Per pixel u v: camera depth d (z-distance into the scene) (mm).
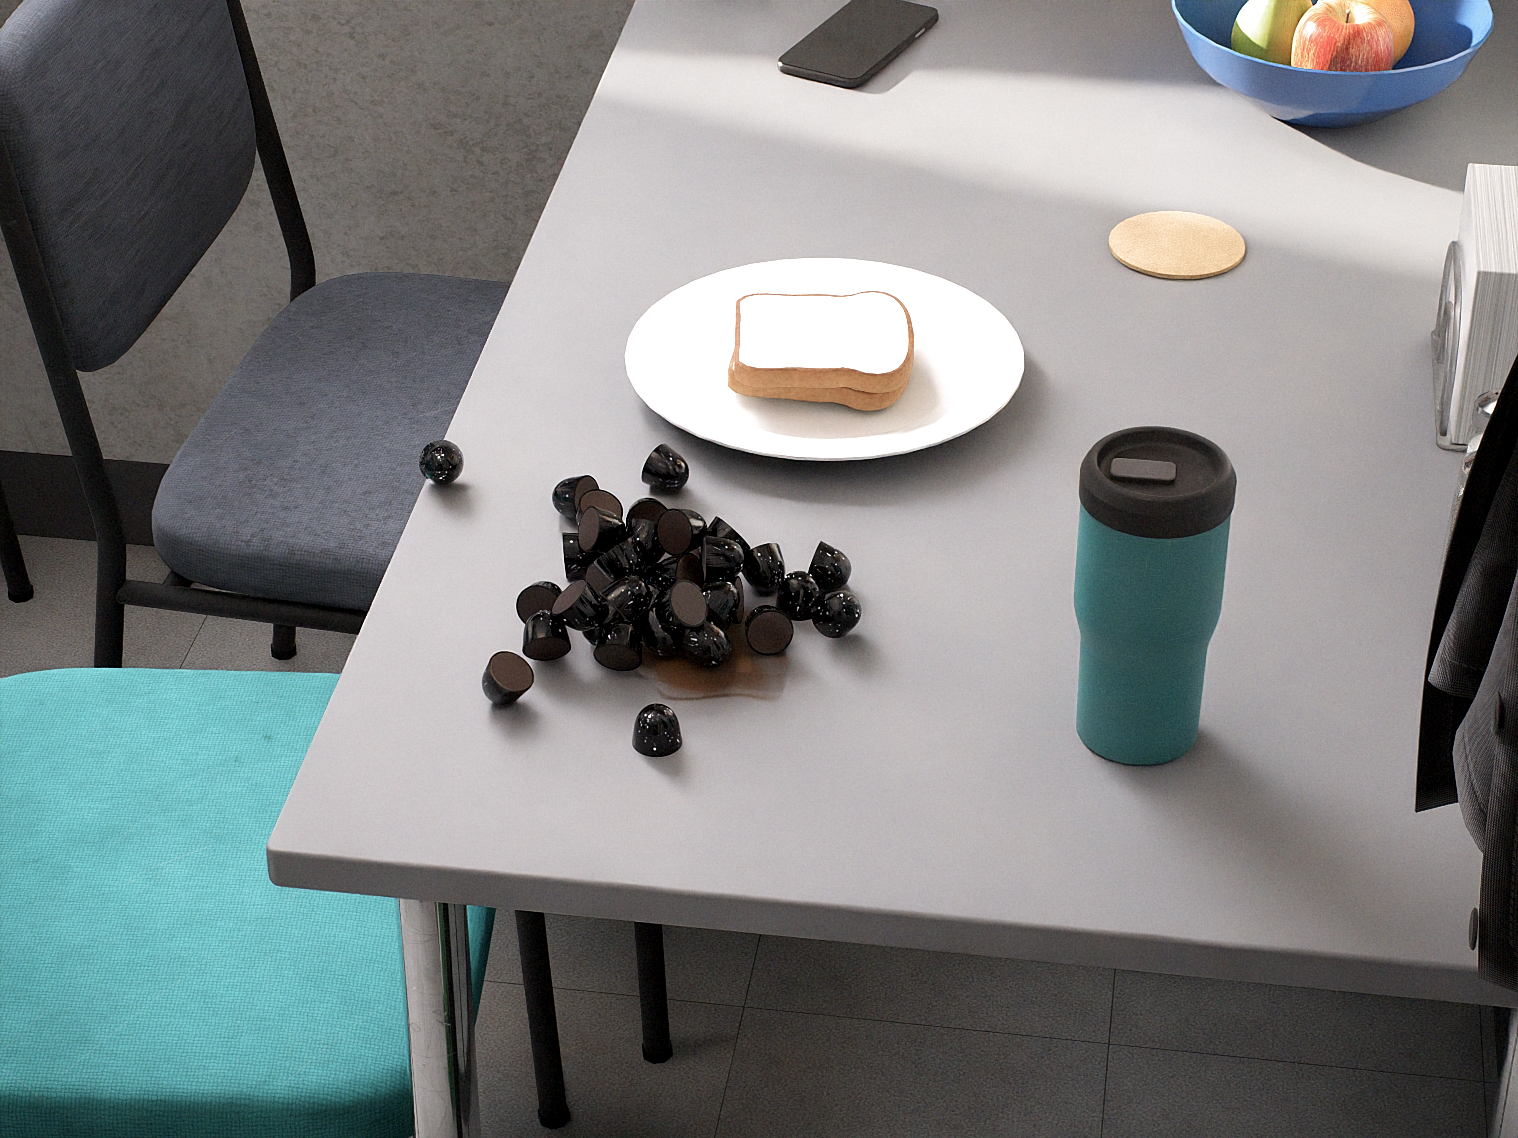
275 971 2041
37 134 2358
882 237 2260
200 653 3116
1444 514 1963
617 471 2003
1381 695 1808
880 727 1782
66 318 2417
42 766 2220
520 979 2722
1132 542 1667
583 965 2737
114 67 2468
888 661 1834
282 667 3097
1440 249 2247
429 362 2680
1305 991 2711
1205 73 2484
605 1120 2580
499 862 1683
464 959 1798
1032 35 2542
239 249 3066
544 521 1955
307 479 2529
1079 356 2122
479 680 1818
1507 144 2383
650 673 1824
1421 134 2397
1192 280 2209
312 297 2782
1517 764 1299
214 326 3118
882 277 2174
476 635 1855
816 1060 2639
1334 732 1779
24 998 2021
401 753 1761
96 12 2448
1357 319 2164
